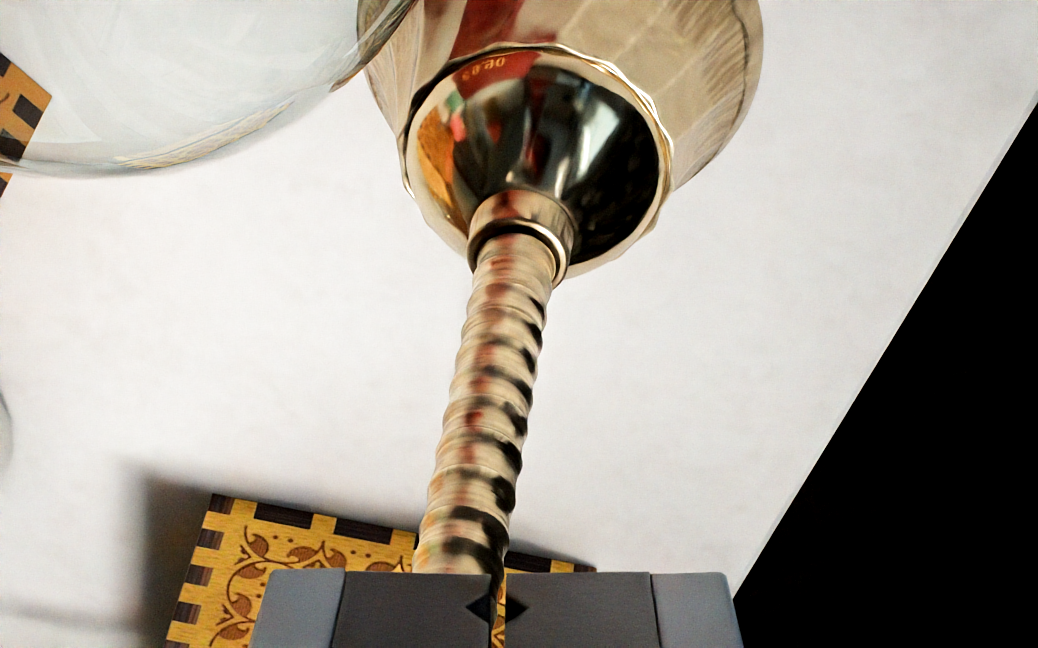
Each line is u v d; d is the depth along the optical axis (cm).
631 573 12.2
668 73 21.7
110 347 28.8
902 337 135.4
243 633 29.1
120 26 24.5
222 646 28.8
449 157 21.2
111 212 26.9
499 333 19.5
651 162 21.5
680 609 11.6
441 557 17.4
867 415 141.3
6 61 25.1
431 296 27.2
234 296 27.7
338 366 28.5
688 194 25.3
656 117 21.5
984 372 136.8
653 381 27.8
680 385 27.8
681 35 22.0
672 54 21.8
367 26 23.6
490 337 19.4
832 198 25.0
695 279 26.3
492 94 20.9
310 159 25.7
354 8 23.9
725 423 28.3
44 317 28.5
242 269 27.3
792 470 28.8
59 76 25.2
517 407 18.9
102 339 28.7
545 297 20.3
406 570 30.4
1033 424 139.8
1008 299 131.6
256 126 25.4
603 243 21.7
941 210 24.9
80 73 25.2
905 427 141.7
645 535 30.3
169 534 31.8
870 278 25.9
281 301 27.7
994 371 136.6
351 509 30.8
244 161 25.9
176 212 26.7
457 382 19.2
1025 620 155.6
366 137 25.3
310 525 30.7
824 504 148.8
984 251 128.9
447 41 21.5
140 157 26.1
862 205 25.0
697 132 22.8
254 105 25.2
